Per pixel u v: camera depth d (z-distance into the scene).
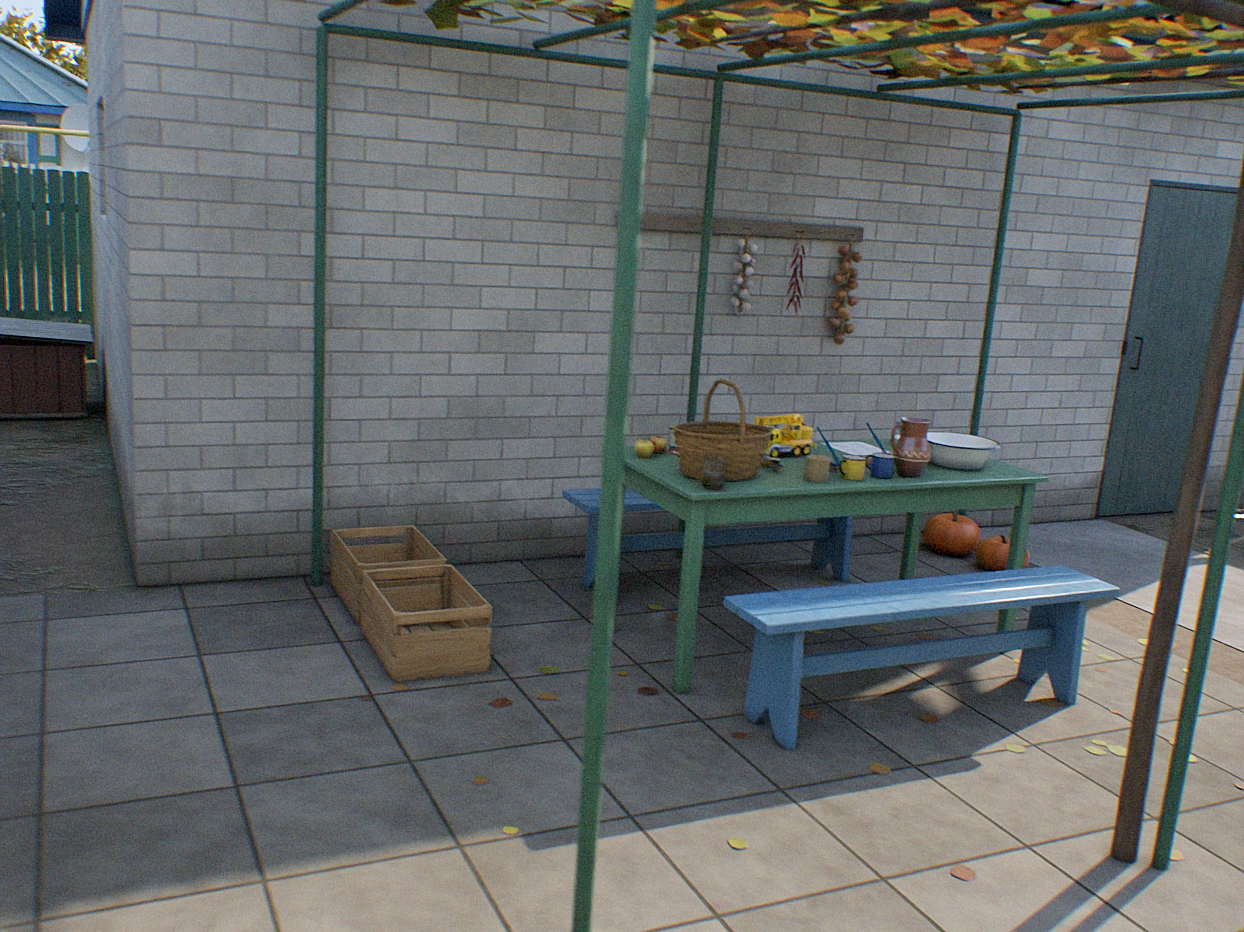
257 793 3.306
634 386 5.597
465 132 4.978
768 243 5.723
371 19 4.715
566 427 5.497
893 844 3.273
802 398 6.019
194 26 4.454
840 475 4.408
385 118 4.827
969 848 3.280
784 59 4.763
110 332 6.769
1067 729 4.104
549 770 3.554
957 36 3.847
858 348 6.094
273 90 4.623
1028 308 6.515
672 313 5.592
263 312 4.802
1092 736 4.061
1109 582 5.857
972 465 4.647
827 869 3.125
